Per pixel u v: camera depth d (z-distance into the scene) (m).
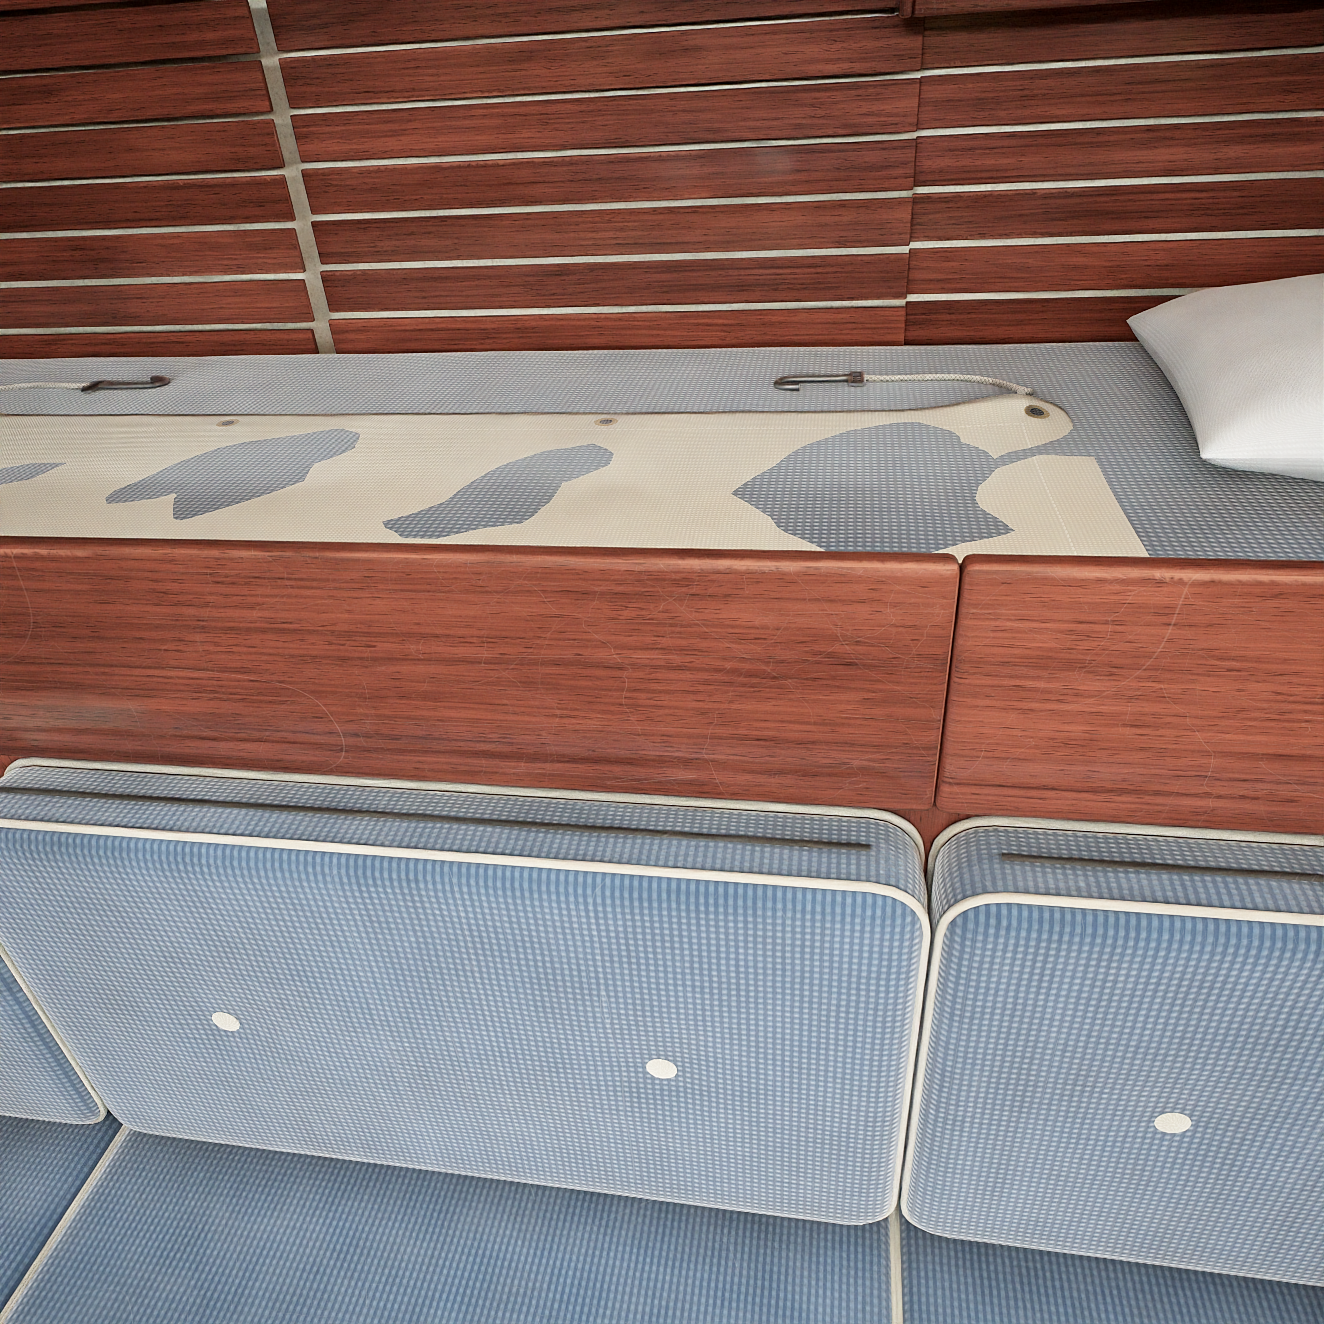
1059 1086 0.655
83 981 0.773
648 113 1.076
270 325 1.270
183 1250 0.821
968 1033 0.639
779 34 1.020
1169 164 1.040
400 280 1.202
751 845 0.630
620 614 0.581
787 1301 0.760
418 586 0.593
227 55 1.080
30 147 1.160
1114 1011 0.605
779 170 1.082
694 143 1.112
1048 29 0.999
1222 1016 0.595
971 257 1.108
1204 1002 0.590
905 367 0.984
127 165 1.154
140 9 1.067
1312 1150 0.649
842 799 0.633
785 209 1.097
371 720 0.660
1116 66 1.005
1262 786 0.577
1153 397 0.863
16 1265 0.822
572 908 0.632
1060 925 0.576
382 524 0.744
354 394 1.018
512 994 0.692
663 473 0.792
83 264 1.217
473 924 0.658
